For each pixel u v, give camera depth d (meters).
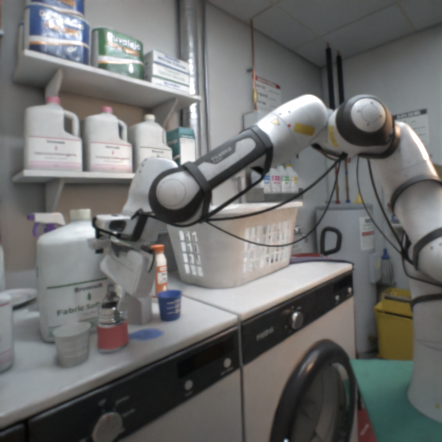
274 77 2.360
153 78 1.333
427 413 0.566
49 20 0.990
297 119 0.592
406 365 0.748
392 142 0.579
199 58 1.805
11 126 1.104
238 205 1.480
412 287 0.637
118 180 1.229
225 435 0.685
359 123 0.539
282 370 0.855
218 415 0.673
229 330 0.709
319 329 1.017
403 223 0.604
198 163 0.527
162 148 1.319
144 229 0.584
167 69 1.385
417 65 2.307
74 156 1.048
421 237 0.561
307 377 0.873
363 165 2.634
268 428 0.797
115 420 0.479
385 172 0.615
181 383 0.601
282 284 0.981
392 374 0.714
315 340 0.995
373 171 2.571
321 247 1.563
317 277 1.046
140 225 0.577
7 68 1.101
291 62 2.557
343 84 2.579
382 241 2.518
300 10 2.005
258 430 0.768
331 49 2.568
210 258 0.951
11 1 1.116
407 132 0.597
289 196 2.128
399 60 2.403
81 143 1.078
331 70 2.425
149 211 0.583
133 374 0.532
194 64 1.636
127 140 1.257
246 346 0.745
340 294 1.133
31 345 0.598
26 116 0.969
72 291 0.629
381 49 2.505
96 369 0.504
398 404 0.606
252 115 1.989
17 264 1.094
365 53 2.605
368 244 2.262
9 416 0.397
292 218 1.221
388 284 2.395
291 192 2.206
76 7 1.175
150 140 1.275
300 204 1.230
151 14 1.575
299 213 2.509
